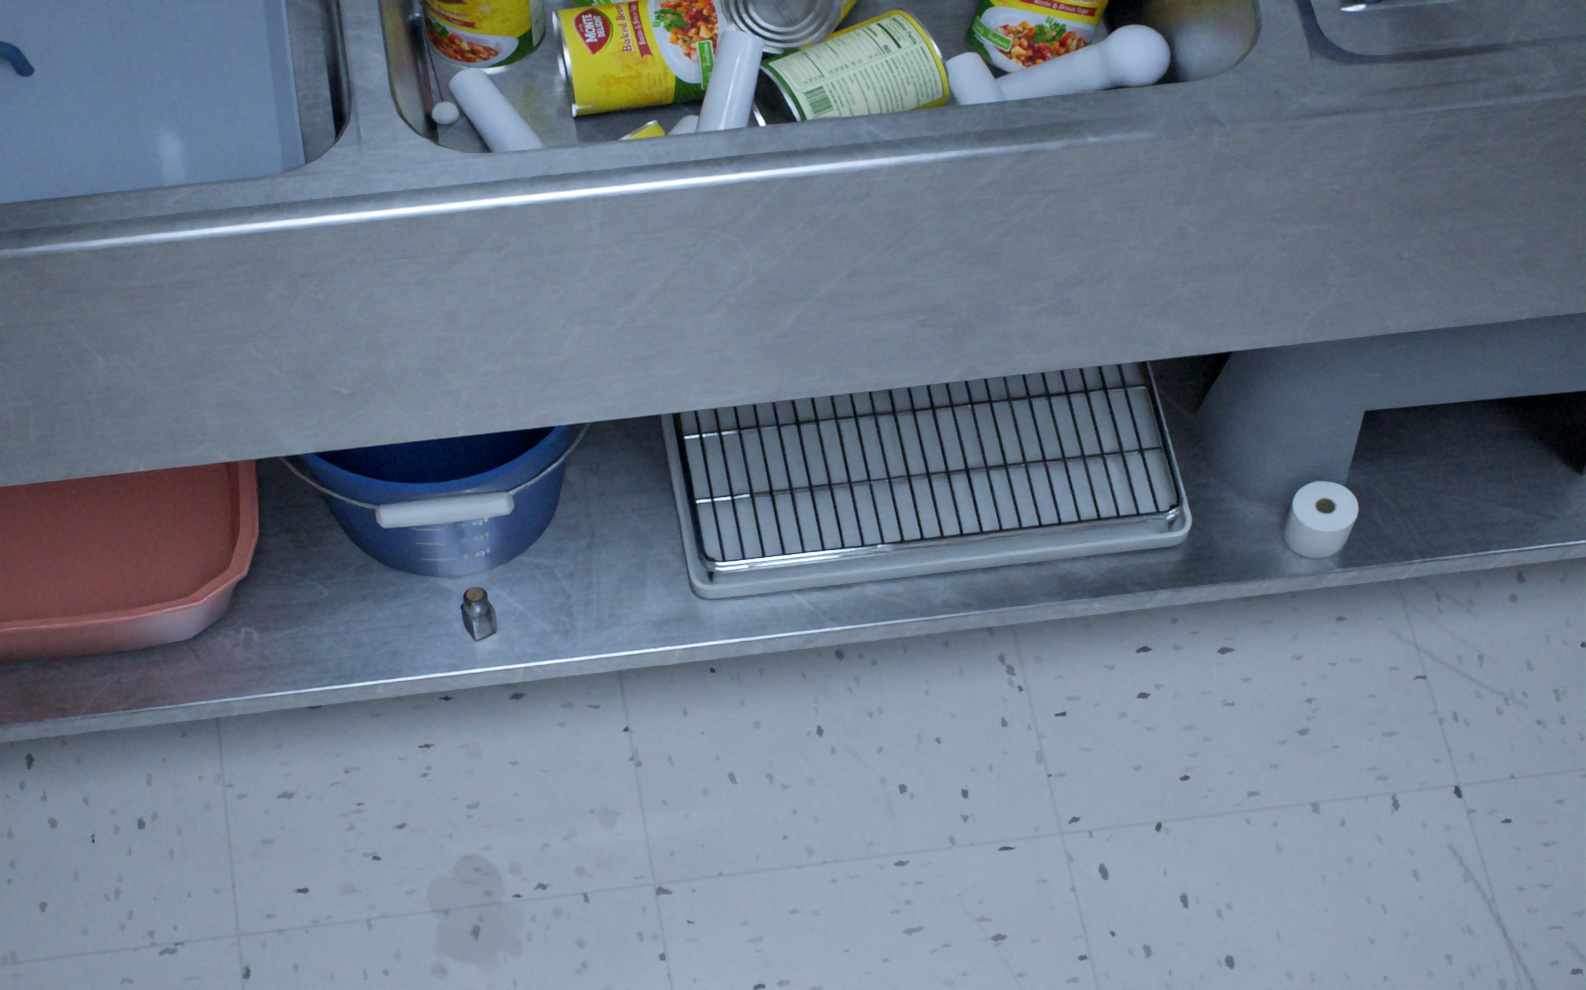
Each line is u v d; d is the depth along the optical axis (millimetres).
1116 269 1895
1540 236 1932
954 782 2525
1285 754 2543
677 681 2564
